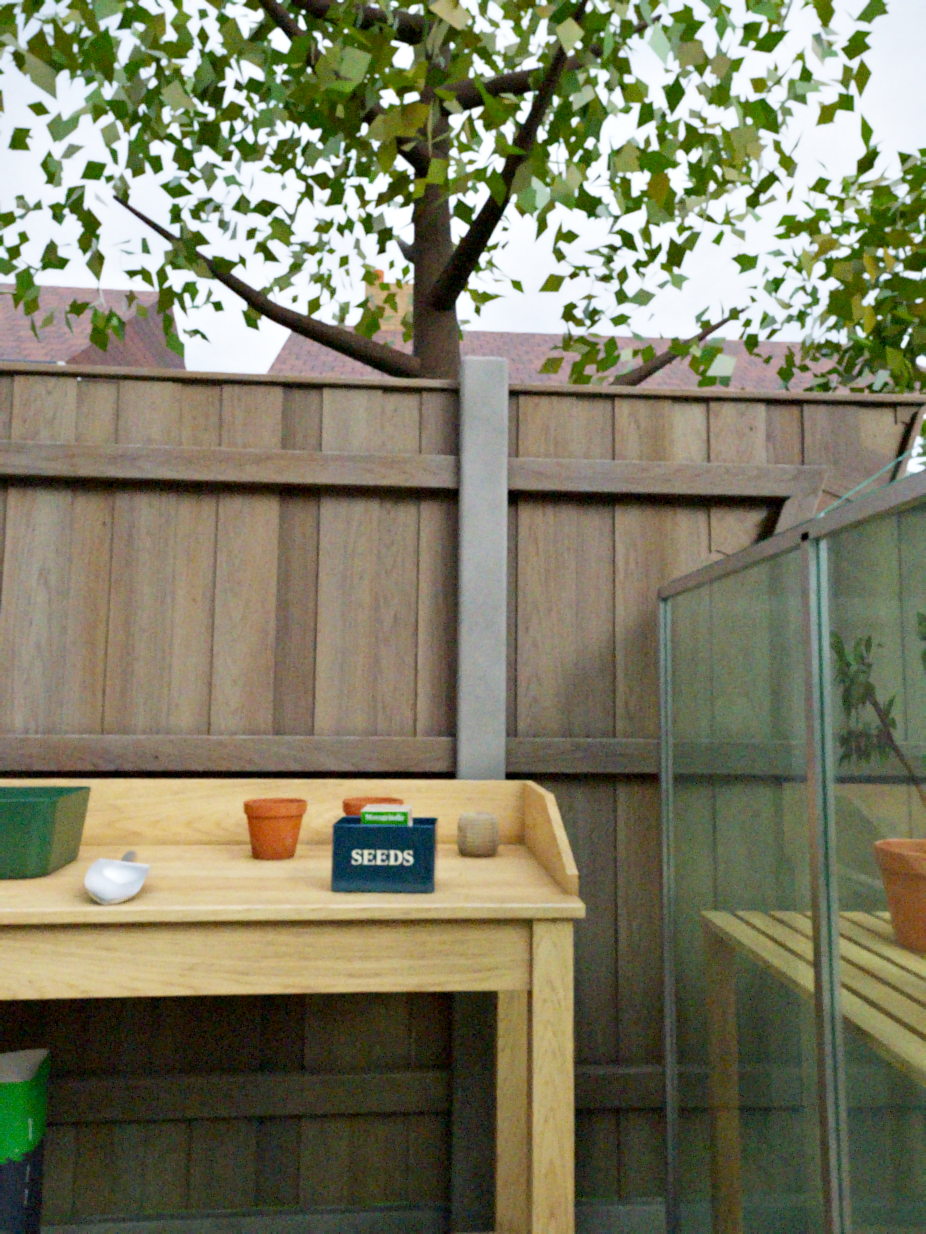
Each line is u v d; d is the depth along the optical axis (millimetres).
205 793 1671
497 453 1830
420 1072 1737
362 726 1818
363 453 1836
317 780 1689
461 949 1210
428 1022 1772
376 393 1886
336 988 1194
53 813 1357
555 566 1877
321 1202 1728
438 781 1704
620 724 1855
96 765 1740
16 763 1730
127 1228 1682
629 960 1811
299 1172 1735
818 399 1942
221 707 1802
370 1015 1771
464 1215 1687
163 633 1808
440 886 1307
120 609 1806
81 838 1513
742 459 1928
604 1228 1741
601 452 1914
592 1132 1780
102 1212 1700
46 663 1786
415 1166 1746
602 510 1902
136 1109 1687
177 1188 1718
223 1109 1697
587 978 1807
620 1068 1769
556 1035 1197
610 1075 1752
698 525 1913
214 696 1803
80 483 1830
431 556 1861
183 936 1187
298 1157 1738
